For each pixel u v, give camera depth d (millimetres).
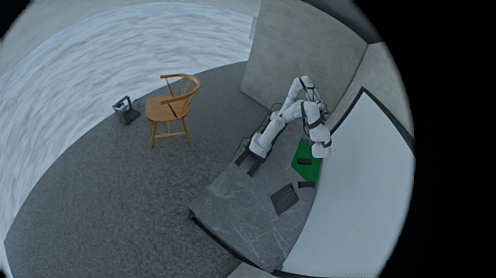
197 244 1286
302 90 1678
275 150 978
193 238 1322
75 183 1511
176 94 2595
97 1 1003
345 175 475
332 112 1353
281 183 830
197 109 2369
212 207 744
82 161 1713
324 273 171
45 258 632
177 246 1263
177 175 1713
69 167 1631
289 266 443
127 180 1631
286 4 638
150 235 1305
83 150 1818
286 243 600
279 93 2118
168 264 1136
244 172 868
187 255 1210
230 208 742
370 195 160
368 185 200
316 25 573
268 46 1605
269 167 895
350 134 554
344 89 901
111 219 1343
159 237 1303
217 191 796
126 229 1307
